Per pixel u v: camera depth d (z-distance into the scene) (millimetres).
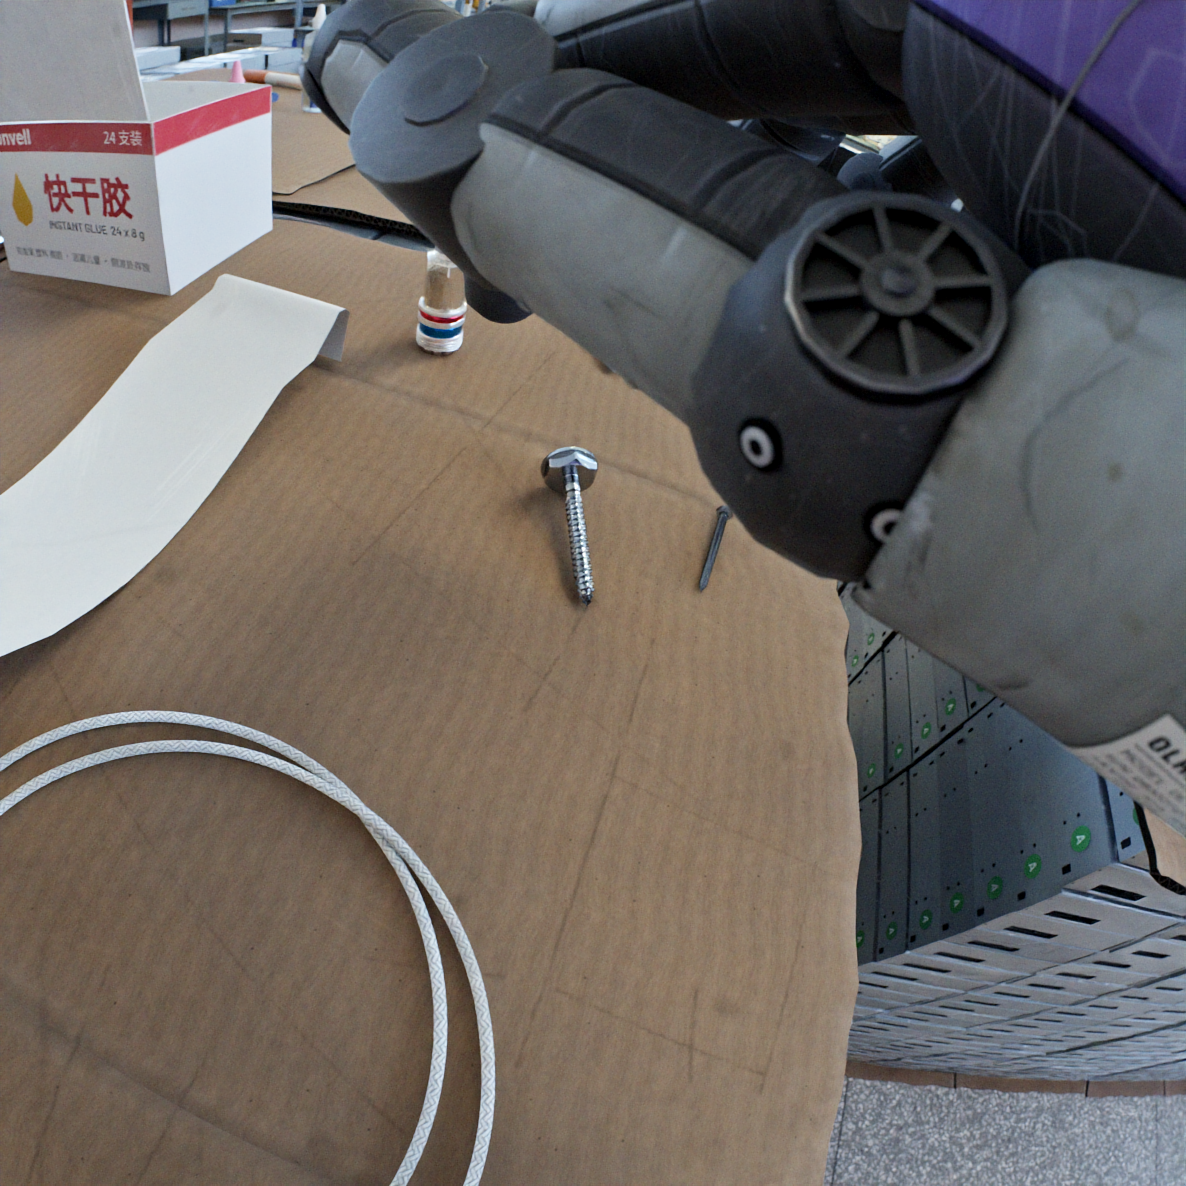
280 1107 116
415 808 171
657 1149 128
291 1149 110
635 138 53
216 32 4051
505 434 282
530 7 83
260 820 158
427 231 77
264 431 250
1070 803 316
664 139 53
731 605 247
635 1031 148
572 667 213
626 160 54
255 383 250
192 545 206
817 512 52
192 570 199
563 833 177
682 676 220
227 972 132
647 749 200
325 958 141
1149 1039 598
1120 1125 907
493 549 237
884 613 55
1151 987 421
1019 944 376
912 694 586
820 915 177
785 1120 138
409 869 161
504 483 261
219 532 212
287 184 412
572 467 248
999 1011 536
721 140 52
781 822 194
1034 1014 532
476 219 65
